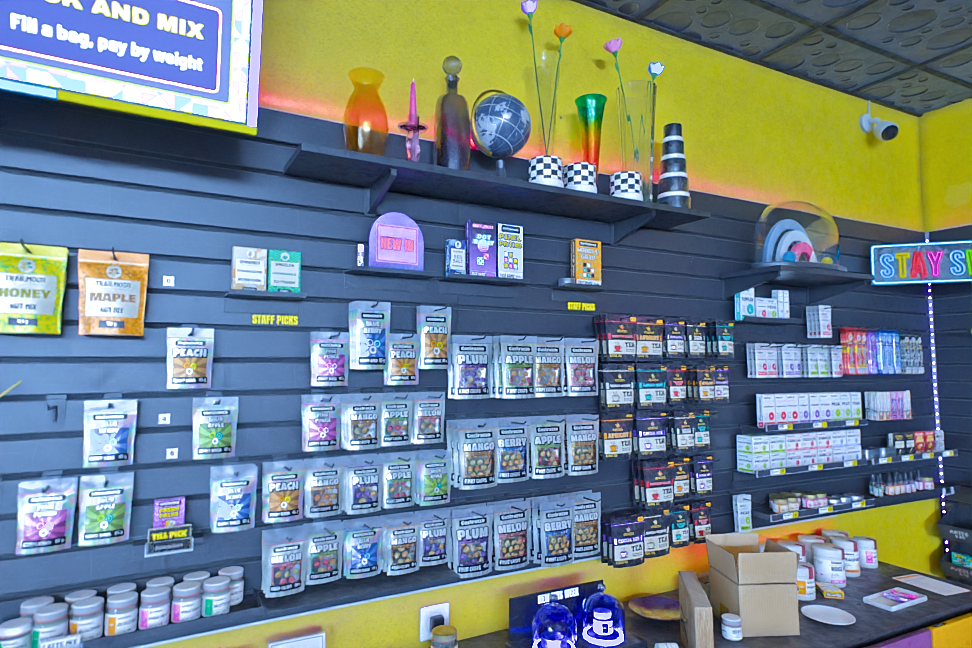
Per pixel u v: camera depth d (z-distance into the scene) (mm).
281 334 1488
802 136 2558
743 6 2074
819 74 2555
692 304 2165
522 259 1775
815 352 2384
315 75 1592
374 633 1570
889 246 2618
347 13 1645
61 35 1041
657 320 2011
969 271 2541
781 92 2510
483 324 1757
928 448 2687
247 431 1437
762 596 1720
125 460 1265
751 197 2383
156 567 1335
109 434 1255
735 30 2224
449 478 1597
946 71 2552
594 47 2052
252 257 1423
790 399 2253
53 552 1266
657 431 1965
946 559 2708
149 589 1260
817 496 2289
